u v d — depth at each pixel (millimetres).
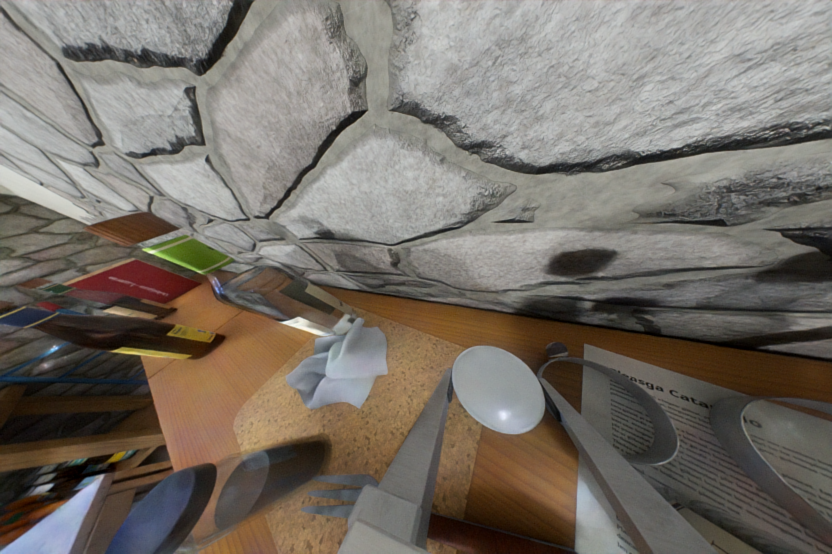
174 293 701
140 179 248
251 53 84
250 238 321
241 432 206
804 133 57
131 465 841
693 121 62
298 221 211
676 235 95
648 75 57
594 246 116
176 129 142
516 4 53
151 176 229
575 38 55
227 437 208
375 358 221
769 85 52
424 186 117
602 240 111
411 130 91
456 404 172
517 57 62
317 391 185
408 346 238
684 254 103
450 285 233
